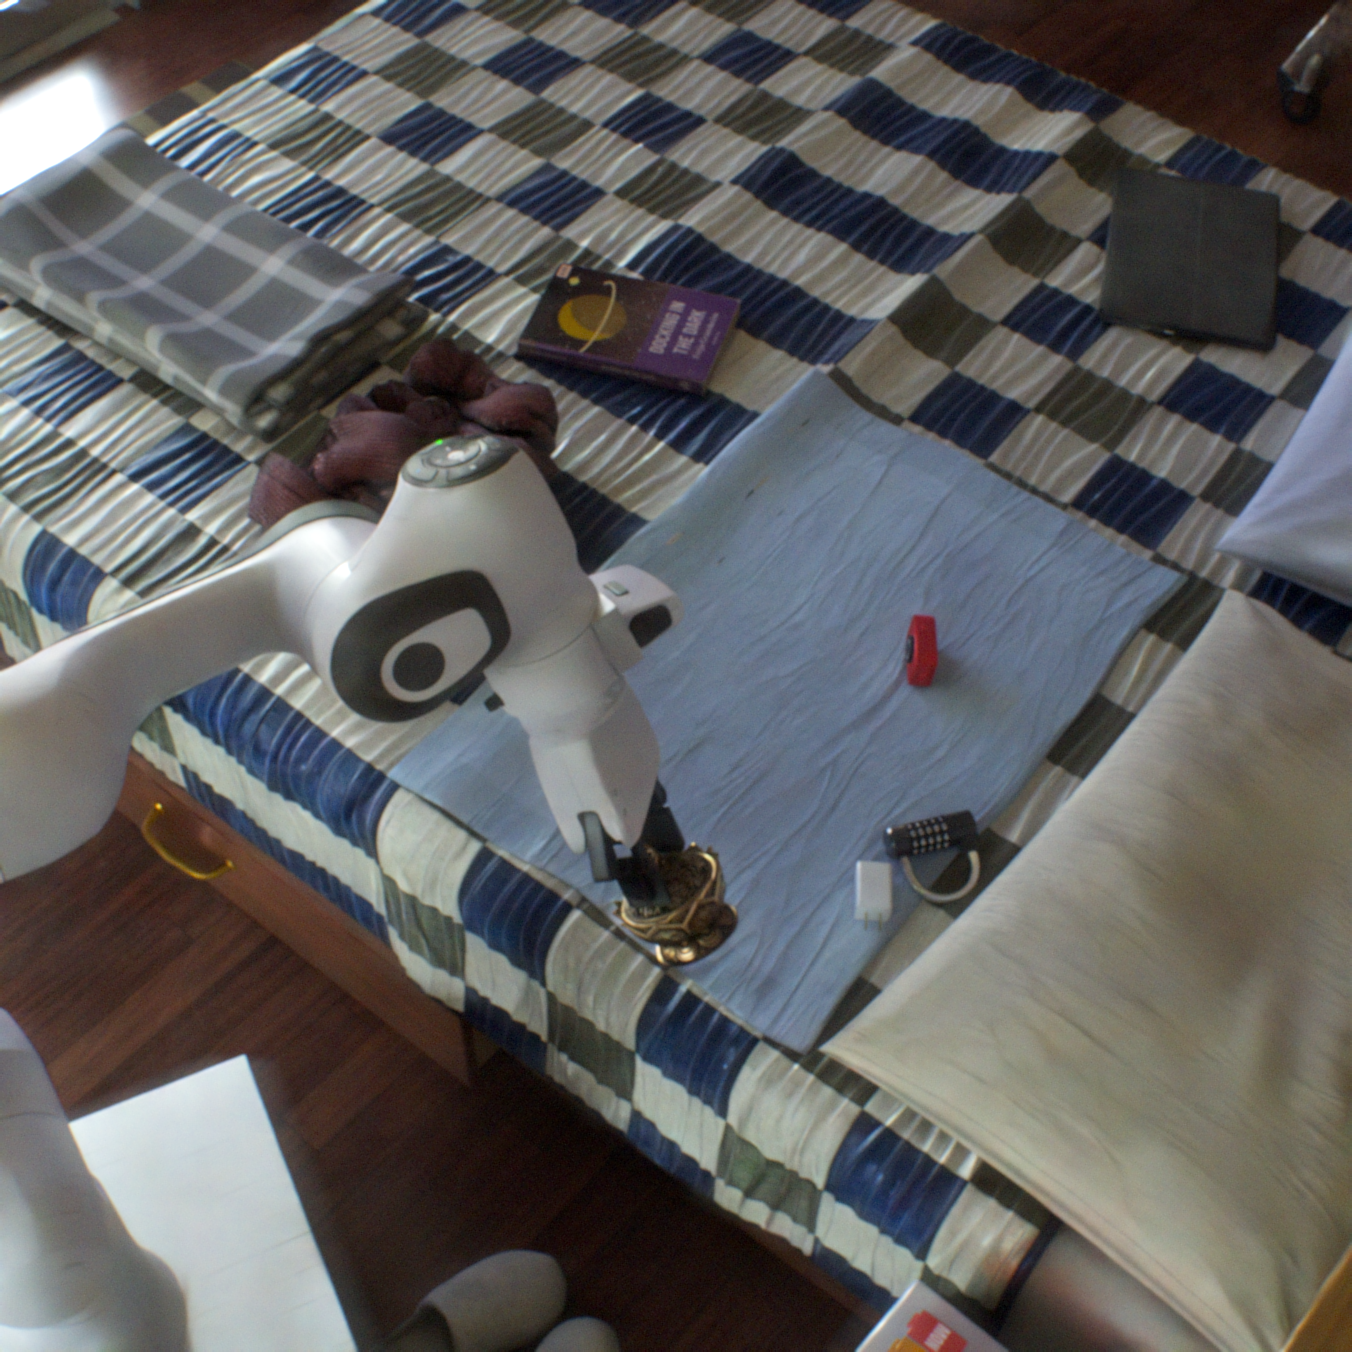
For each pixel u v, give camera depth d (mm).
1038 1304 1511
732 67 2529
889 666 1867
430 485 1087
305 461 2012
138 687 1120
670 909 1301
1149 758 1636
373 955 2082
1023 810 1764
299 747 1806
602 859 1225
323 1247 2063
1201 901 1549
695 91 2491
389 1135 2150
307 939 2204
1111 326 2207
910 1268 1597
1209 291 2225
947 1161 1539
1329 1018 1489
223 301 2143
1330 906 1571
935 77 2519
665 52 2543
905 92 2491
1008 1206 1517
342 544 1136
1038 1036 1470
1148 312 2197
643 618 1189
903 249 2280
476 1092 2188
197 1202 1644
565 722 1201
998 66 2541
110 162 2268
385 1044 2224
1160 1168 1417
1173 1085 1448
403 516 1094
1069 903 1541
